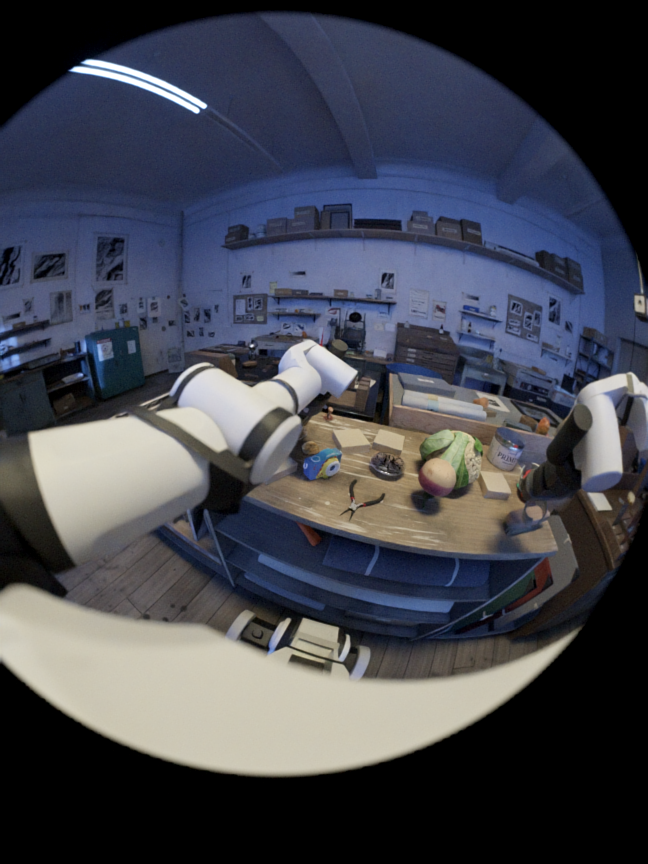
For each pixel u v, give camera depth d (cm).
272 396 27.0
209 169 227.3
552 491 12.2
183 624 60.6
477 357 230.8
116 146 103.8
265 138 160.0
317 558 53.8
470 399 98.5
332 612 66.5
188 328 470.4
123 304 334.5
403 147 131.8
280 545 58.8
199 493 15.6
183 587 81.4
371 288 281.5
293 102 88.6
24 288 154.9
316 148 178.6
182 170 214.7
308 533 59.5
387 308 280.9
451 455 39.4
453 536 29.5
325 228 264.1
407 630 48.3
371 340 307.8
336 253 284.9
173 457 13.5
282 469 50.3
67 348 255.0
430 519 35.1
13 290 137.7
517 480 37.2
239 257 357.3
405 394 87.1
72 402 242.5
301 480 50.4
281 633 32.7
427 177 166.1
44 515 5.3
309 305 333.8
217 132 137.7
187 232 387.0
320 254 296.1
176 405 21.4
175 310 452.0
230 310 403.8
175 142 140.1
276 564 67.2
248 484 18.9
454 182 147.7
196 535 78.3
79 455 8.7
